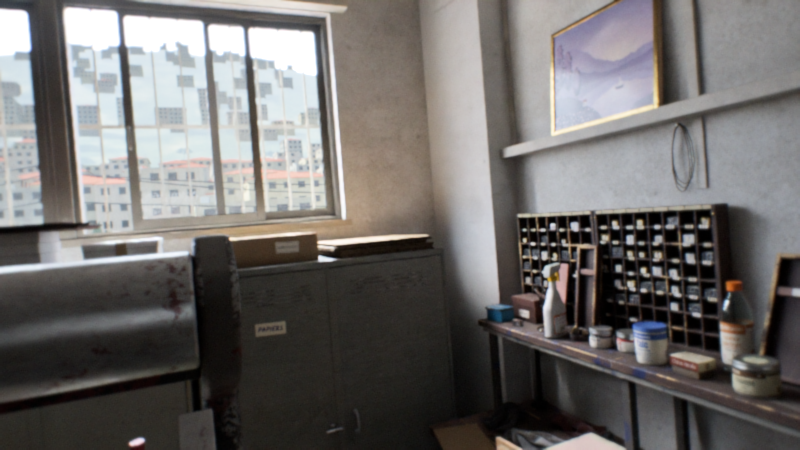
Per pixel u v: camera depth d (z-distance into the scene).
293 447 2.056
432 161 2.929
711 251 1.526
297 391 2.066
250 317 1.999
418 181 2.913
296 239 2.166
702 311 1.523
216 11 2.553
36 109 2.285
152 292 0.320
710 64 1.510
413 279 2.278
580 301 1.930
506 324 2.128
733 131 1.463
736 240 1.479
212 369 0.363
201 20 2.532
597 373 2.042
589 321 1.893
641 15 1.689
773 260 1.389
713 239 1.468
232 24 2.594
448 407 2.337
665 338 1.469
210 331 0.350
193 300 0.328
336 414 2.129
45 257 1.858
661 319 1.692
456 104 2.623
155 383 0.379
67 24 2.340
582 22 1.945
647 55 1.667
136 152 2.414
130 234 2.387
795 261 1.326
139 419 1.841
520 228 2.334
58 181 2.252
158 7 2.449
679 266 1.630
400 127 2.874
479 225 2.506
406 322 2.261
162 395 1.871
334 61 2.728
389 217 2.839
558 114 2.071
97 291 0.310
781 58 1.332
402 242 2.310
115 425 1.811
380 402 2.207
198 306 0.341
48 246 1.910
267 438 2.017
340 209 2.790
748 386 1.189
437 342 2.320
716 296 1.483
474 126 2.478
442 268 2.337
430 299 2.310
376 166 2.813
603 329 1.686
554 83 2.094
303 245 2.178
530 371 2.458
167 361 0.328
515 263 2.435
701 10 1.523
